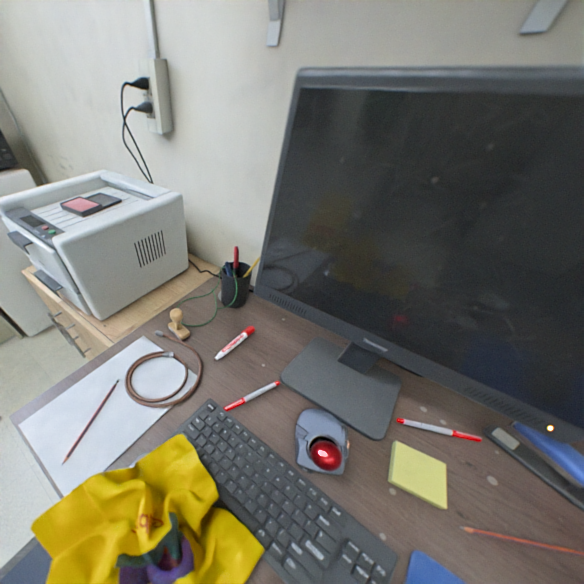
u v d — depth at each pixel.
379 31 0.326
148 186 0.663
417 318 0.314
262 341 0.564
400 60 0.329
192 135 0.597
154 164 0.737
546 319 0.238
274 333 0.580
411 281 0.293
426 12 0.296
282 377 0.484
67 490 0.372
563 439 0.290
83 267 0.527
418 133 0.219
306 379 0.480
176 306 0.650
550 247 0.209
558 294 0.223
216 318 0.617
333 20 0.346
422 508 0.352
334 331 0.414
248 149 0.530
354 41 0.345
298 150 0.288
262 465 0.375
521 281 0.233
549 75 0.166
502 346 0.274
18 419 0.452
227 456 0.385
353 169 0.265
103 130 0.792
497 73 0.178
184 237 0.713
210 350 0.550
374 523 0.342
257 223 0.627
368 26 0.329
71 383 0.500
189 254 0.880
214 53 0.464
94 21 0.583
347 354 0.477
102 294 0.602
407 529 0.337
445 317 0.293
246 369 0.514
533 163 0.190
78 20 0.610
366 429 0.413
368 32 0.332
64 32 0.659
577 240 0.198
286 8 0.368
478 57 0.291
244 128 0.509
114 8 0.534
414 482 0.365
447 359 0.321
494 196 0.212
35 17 0.693
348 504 0.357
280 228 0.363
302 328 0.589
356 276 0.333
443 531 0.335
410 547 0.324
